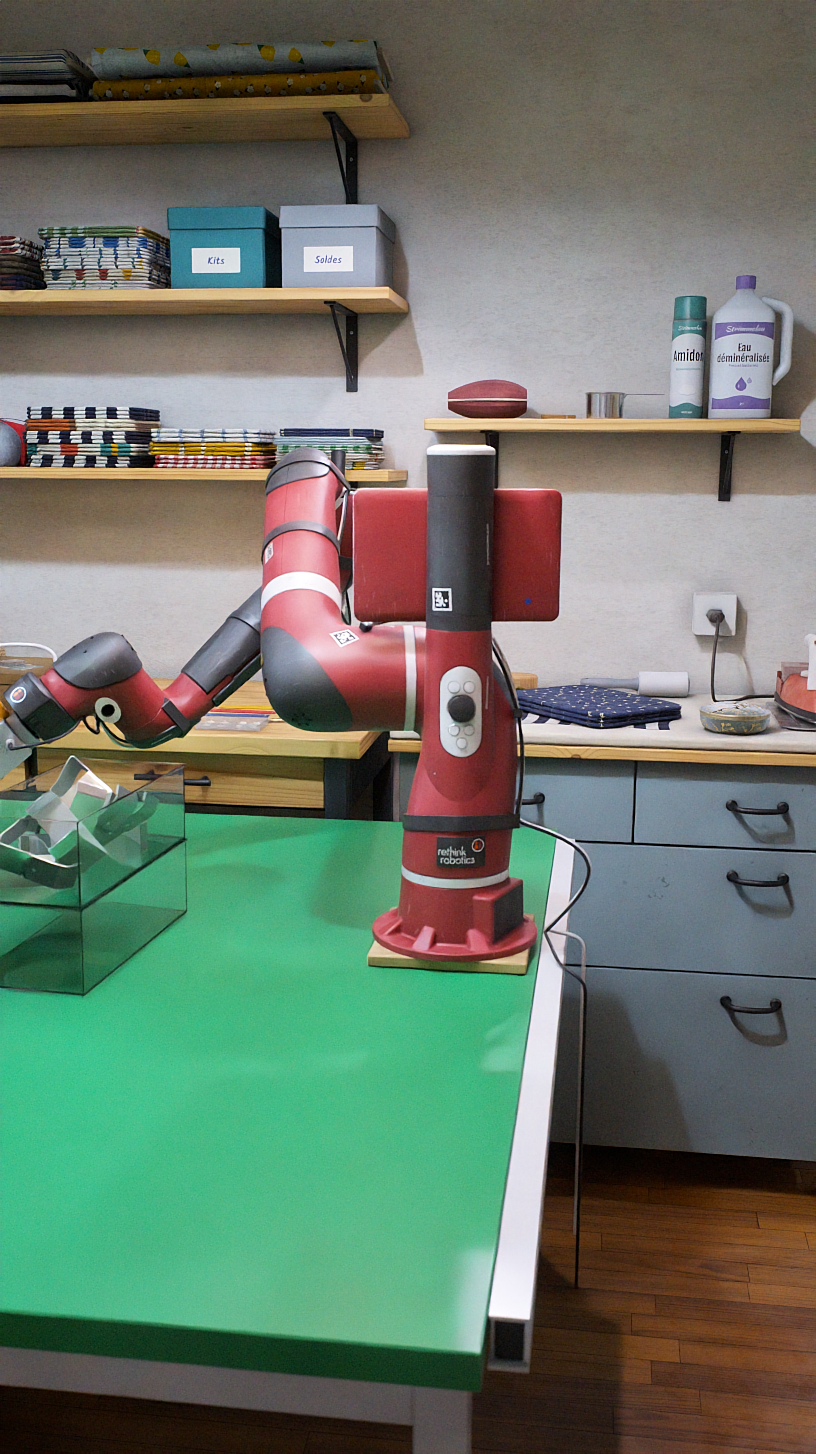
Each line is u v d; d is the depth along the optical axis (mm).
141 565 3108
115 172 2954
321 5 2834
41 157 2969
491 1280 1064
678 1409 2091
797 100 2744
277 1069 1425
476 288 2895
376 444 2840
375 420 2976
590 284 2863
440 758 1704
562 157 2824
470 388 2797
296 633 1769
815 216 2779
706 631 2911
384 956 1712
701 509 2916
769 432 2827
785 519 2896
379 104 2598
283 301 2719
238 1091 1375
